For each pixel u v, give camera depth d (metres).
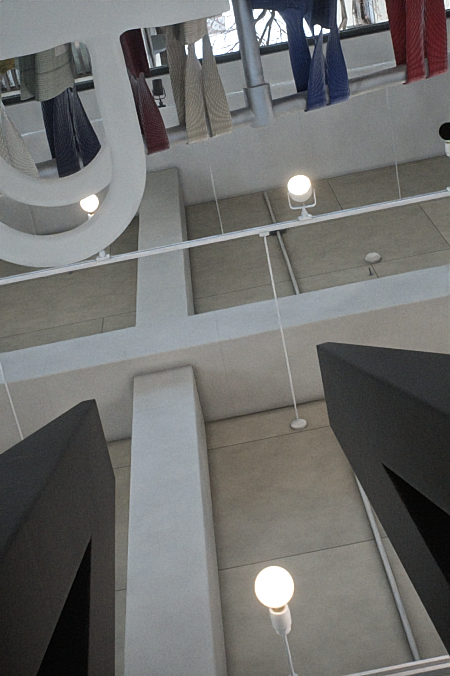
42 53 0.965
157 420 4.699
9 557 0.071
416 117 8.307
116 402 5.185
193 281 6.981
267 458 4.876
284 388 5.229
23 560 0.074
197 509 4.022
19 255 0.503
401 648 3.638
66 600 0.092
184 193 8.393
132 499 4.163
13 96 8.083
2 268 7.881
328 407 0.116
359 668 3.588
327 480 4.630
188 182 8.361
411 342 5.187
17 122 8.075
